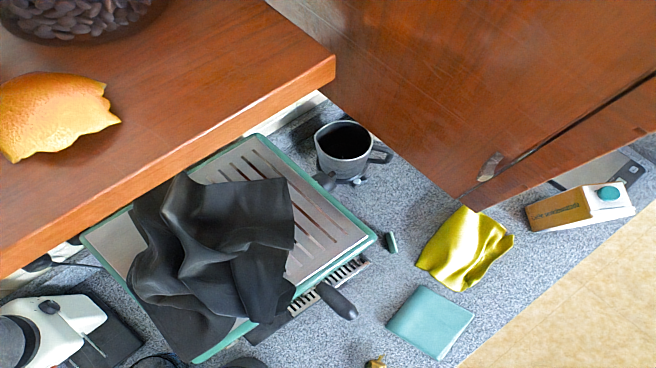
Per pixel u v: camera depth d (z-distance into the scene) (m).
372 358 0.762
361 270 0.789
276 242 0.479
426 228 0.843
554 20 0.137
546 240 0.842
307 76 0.226
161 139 0.207
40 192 0.197
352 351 0.765
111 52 0.223
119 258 0.496
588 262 1.685
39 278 0.697
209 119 0.212
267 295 0.475
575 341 1.586
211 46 0.226
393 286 0.805
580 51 0.139
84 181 0.199
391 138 0.319
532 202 0.867
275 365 0.754
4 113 0.186
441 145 0.268
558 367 1.555
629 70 0.132
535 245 0.838
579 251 0.836
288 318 0.755
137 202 0.499
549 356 1.566
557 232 0.848
